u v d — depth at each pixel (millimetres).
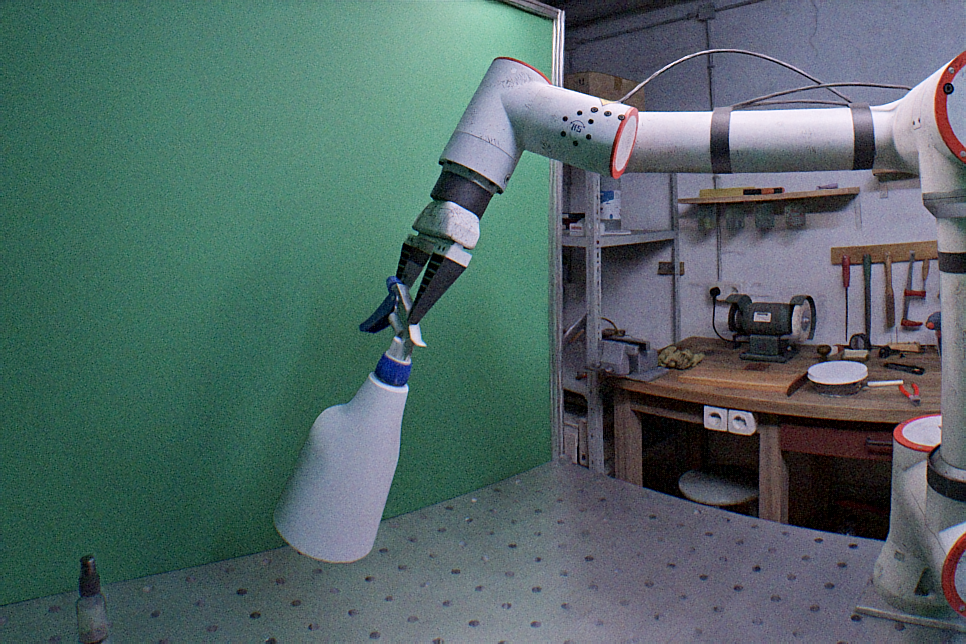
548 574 495
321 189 695
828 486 1418
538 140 568
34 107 419
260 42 676
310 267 647
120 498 346
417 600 413
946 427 372
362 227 728
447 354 769
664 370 1514
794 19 2182
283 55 700
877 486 1406
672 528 611
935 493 343
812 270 1835
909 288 1583
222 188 584
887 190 1767
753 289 1940
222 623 299
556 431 861
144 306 460
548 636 377
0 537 239
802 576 465
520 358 876
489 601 430
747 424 1237
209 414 470
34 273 372
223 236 567
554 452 852
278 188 645
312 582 404
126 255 463
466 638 361
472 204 531
